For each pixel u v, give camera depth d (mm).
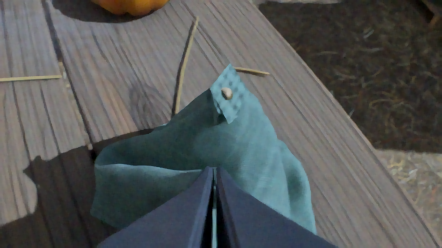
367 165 255
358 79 1634
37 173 204
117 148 182
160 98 255
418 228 230
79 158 216
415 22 2097
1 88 234
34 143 215
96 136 228
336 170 247
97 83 253
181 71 274
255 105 140
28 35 269
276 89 281
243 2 342
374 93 1601
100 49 273
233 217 75
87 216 196
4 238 176
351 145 263
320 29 1805
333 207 229
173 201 86
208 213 93
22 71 246
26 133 218
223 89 130
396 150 1424
